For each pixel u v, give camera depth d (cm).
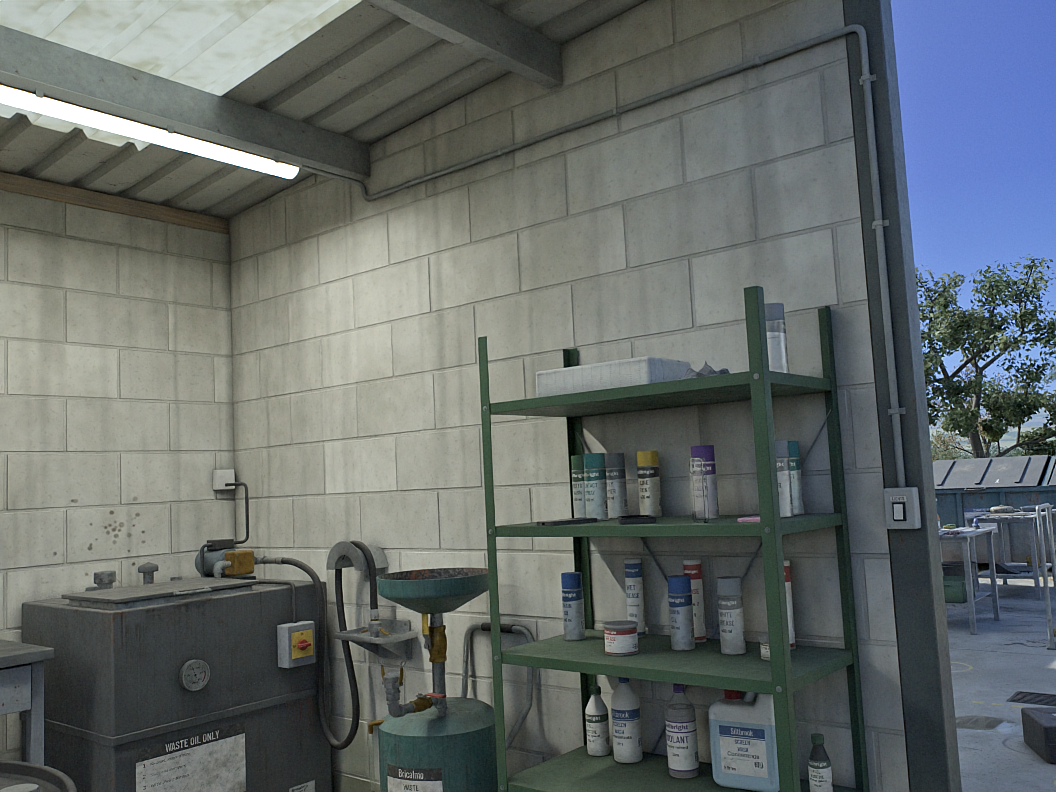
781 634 211.4
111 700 308.1
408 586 285.7
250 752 345.0
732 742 247.8
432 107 355.1
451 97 348.7
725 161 276.4
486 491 270.9
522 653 262.9
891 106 247.1
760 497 216.0
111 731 307.2
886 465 242.6
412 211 363.1
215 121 325.7
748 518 225.8
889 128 245.7
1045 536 1093.8
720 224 276.6
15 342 365.0
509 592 323.4
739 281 271.9
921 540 236.3
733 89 275.7
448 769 278.8
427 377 354.0
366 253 379.8
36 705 299.8
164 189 404.3
